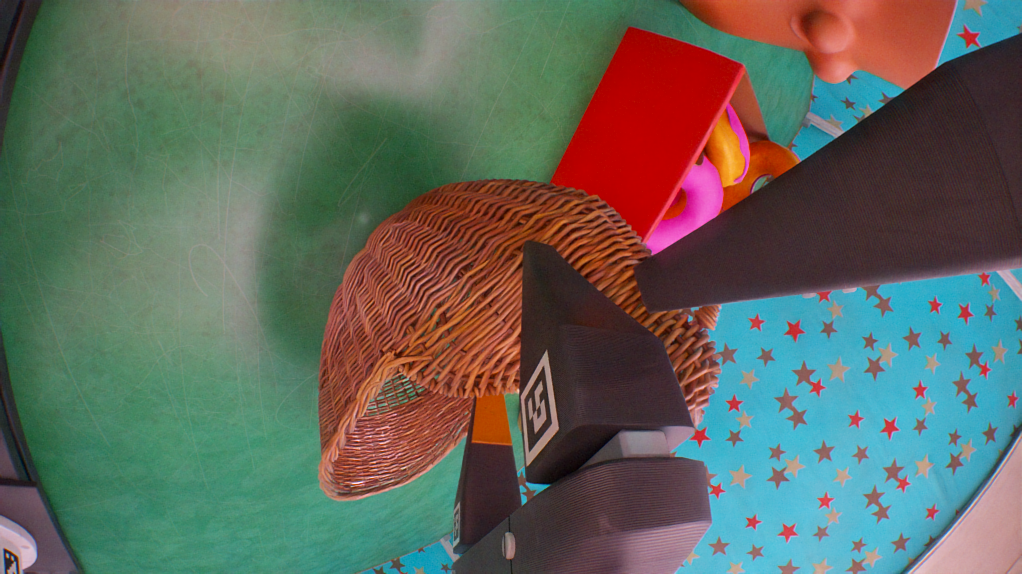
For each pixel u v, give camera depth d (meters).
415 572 0.985
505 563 0.068
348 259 0.243
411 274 0.174
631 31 0.229
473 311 0.147
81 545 0.206
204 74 0.116
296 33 0.129
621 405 0.061
